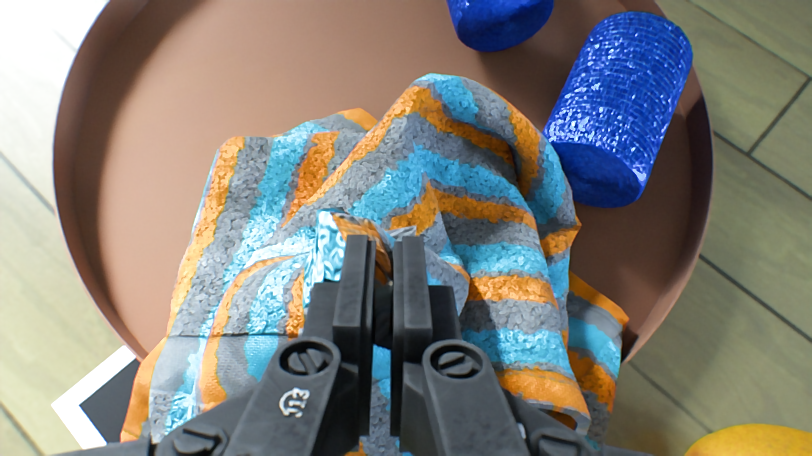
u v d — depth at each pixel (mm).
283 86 284
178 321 213
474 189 235
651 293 251
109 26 283
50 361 235
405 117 204
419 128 231
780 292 255
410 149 206
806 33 307
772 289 255
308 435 83
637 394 237
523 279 206
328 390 91
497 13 265
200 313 215
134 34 293
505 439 84
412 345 105
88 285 231
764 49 302
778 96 292
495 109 218
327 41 294
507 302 202
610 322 229
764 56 301
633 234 261
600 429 203
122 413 229
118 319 238
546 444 89
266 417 86
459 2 263
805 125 286
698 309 251
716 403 237
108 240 253
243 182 235
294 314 163
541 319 194
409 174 207
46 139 272
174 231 255
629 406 235
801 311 252
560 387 177
